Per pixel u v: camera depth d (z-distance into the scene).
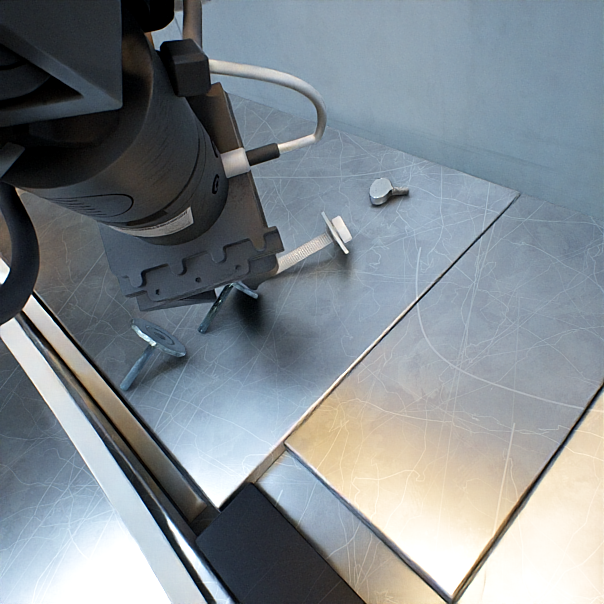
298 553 0.223
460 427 0.242
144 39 0.129
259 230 0.229
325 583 0.213
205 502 0.283
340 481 0.238
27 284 0.109
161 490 0.293
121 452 0.276
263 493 0.252
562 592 0.191
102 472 0.254
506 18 0.405
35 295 0.421
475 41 0.438
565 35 0.381
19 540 0.255
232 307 0.327
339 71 0.589
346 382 0.272
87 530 0.251
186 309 0.336
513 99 0.449
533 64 0.414
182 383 0.296
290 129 0.454
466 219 0.331
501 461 0.227
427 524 0.217
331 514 0.238
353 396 0.266
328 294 0.316
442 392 0.256
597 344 0.253
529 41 0.404
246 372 0.291
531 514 0.211
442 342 0.275
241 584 0.220
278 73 0.166
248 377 0.289
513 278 0.292
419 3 0.453
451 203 0.344
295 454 0.253
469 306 0.286
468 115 0.496
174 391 0.294
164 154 0.147
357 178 0.386
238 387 0.286
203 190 0.193
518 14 0.396
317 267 0.333
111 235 0.231
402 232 0.337
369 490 0.232
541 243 0.304
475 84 0.467
